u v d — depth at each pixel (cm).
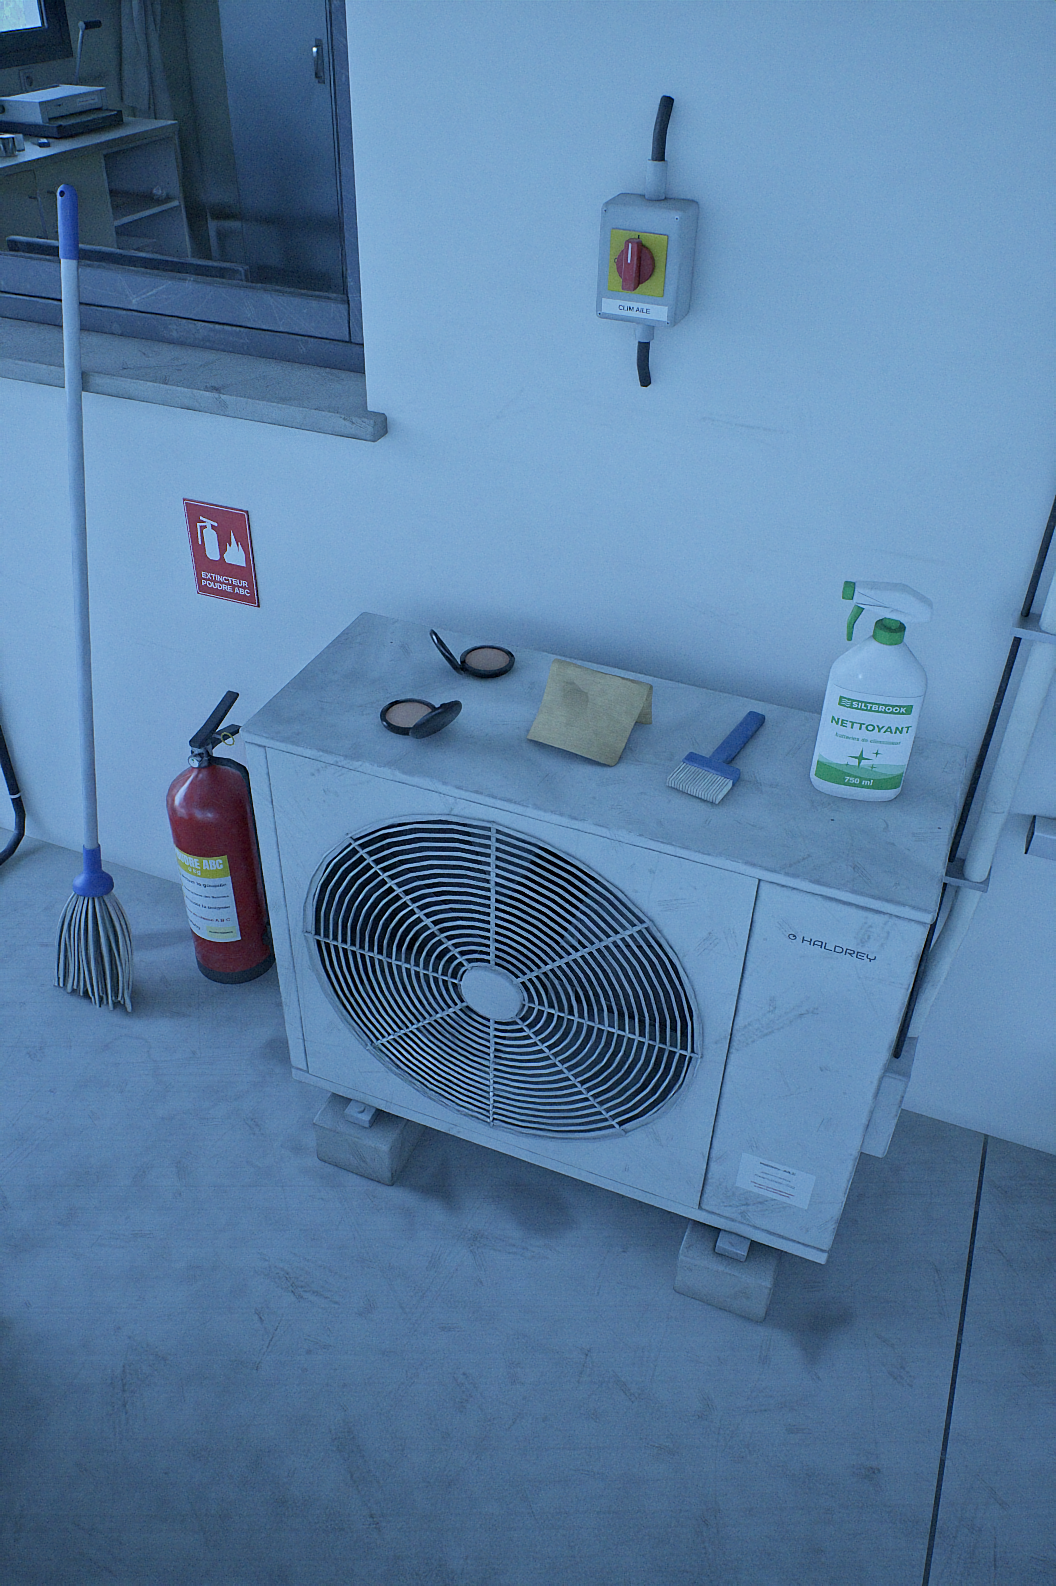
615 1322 177.0
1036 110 122.5
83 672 199.4
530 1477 159.5
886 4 122.2
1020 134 124.2
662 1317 177.8
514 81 139.8
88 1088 208.3
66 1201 190.7
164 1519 154.1
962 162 127.6
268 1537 152.8
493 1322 176.6
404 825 163.3
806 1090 153.1
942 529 150.5
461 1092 191.0
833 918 136.1
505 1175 196.6
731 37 129.1
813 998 143.9
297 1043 189.8
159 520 197.5
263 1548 151.7
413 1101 186.8
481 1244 186.6
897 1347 174.7
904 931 133.4
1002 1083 197.3
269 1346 172.9
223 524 192.5
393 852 167.1
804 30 126.2
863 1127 153.1
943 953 175.3
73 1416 164.2
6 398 195.1
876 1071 146.7
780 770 150.0
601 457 162.3
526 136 142.7
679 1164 171.0
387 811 153.2
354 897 196.3
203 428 183.9
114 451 192.9
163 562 202.3
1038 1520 156.1
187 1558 150.6
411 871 167.9
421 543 180.8
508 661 166.6
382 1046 181.0
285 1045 217.0
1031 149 124.6
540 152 143.2
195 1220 188.7
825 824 141.8
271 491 185.8
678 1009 163.4
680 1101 163.3
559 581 175.6
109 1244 185.0
